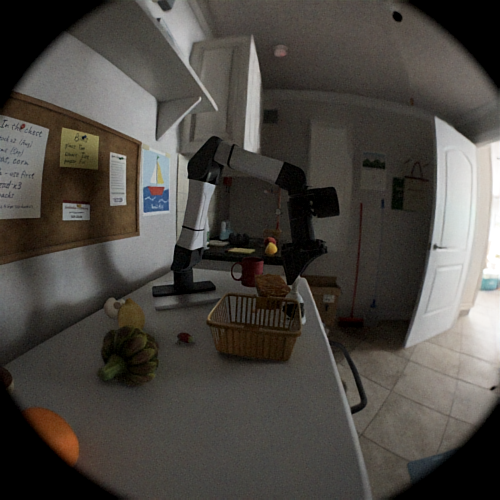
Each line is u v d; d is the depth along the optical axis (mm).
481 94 880
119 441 152
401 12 545
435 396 886
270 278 651
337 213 443
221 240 1407
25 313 282
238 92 861
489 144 1132
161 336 391
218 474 140
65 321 398
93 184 472
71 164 386
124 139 561
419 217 1812
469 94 979
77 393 199
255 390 274
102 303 541
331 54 1138
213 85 869
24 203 275
